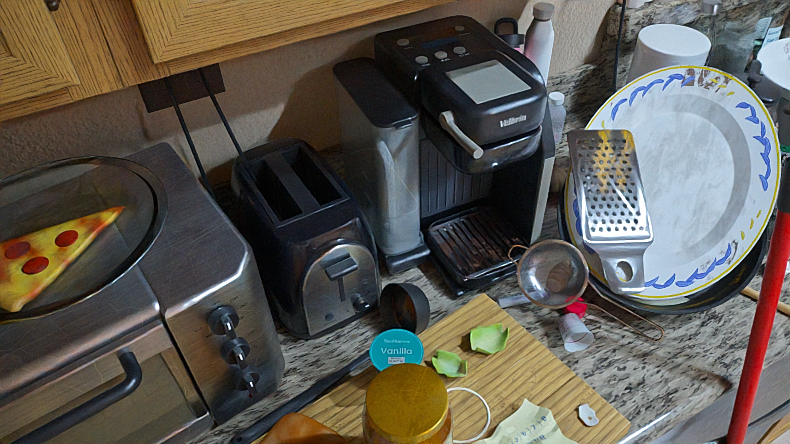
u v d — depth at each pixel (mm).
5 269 618
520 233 954
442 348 808
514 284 923
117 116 822
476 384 766
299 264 754
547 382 764
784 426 1490
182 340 618
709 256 856
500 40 853
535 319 872
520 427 709
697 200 898
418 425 547
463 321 840
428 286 925
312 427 717
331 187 824
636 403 767
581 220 887
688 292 841
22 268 615
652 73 949
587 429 715
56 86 453
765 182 863
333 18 532
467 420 729
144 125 849
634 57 1119
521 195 912
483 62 795
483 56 807
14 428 544
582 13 1131
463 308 857
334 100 981
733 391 858
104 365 571
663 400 769
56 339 564
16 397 532
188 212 694
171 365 630
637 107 948
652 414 755
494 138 737
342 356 835
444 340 818
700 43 1070
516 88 741
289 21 513
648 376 796
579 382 763
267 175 885
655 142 939
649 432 741
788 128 1128
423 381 581
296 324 828
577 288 861
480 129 720
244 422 765
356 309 834
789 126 1124
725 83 919
